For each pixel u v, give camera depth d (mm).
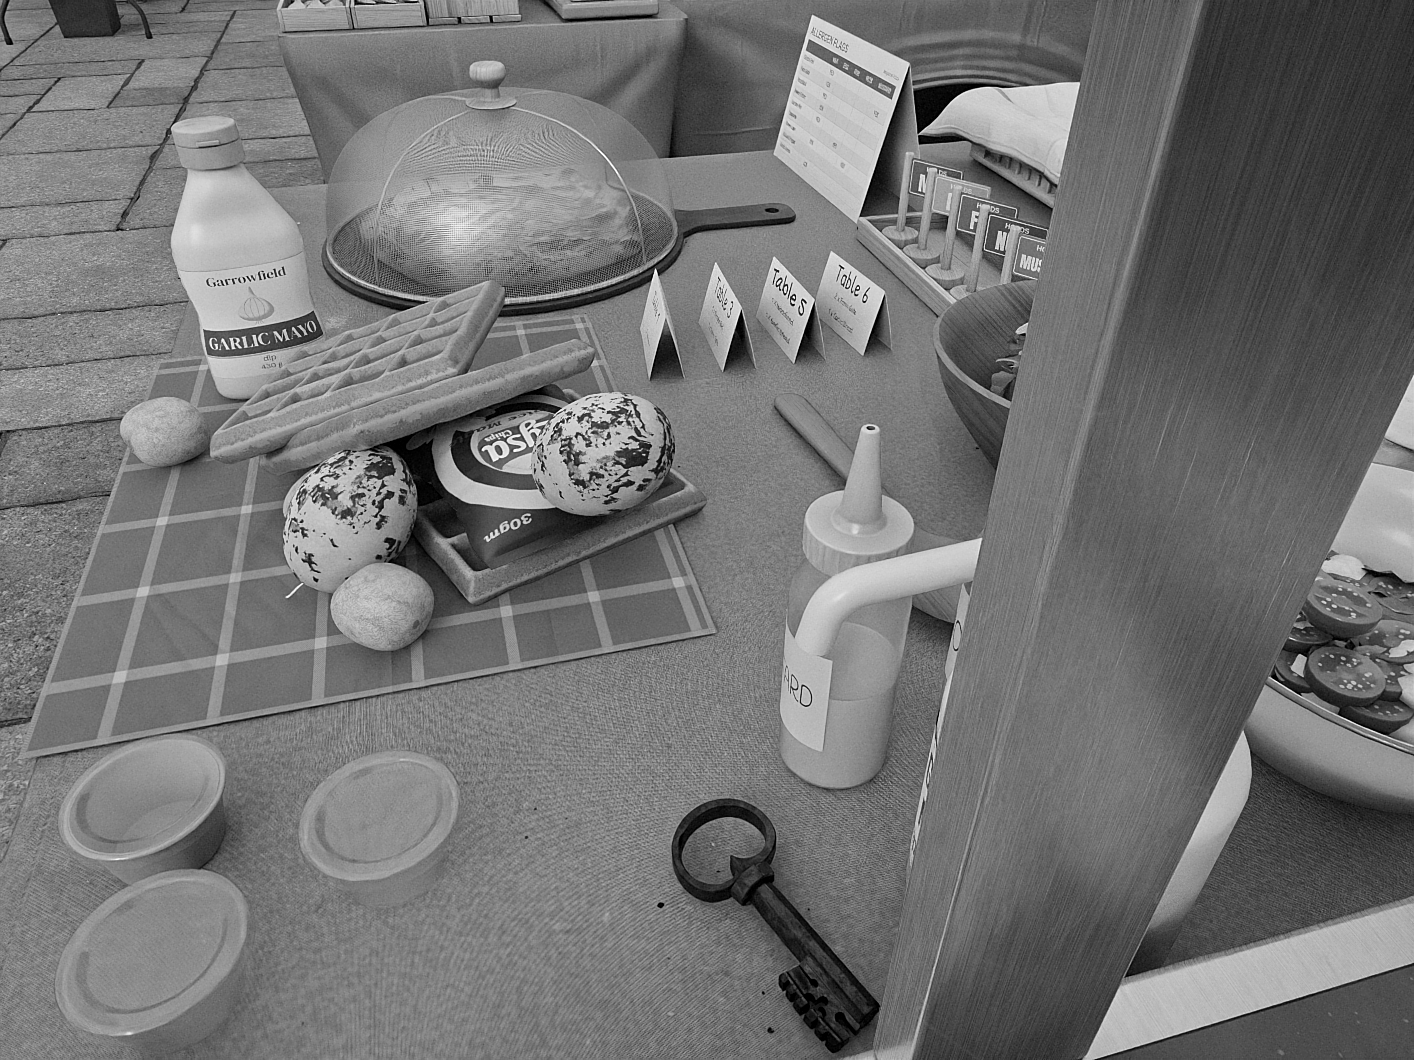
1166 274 133
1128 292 134
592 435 501
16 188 3336
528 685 519
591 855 438
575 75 1952
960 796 206
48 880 426
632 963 398
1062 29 2474
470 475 574
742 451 700
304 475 603
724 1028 378
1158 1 118
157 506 639
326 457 575
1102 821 214
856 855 439
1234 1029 293
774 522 634
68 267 2812
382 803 459
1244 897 424
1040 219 1073
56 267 2811
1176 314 138
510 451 583
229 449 598
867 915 416
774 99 2394
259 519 629
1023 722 185
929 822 224
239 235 680
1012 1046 272
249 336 717
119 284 2722
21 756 477
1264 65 119
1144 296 135
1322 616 447
